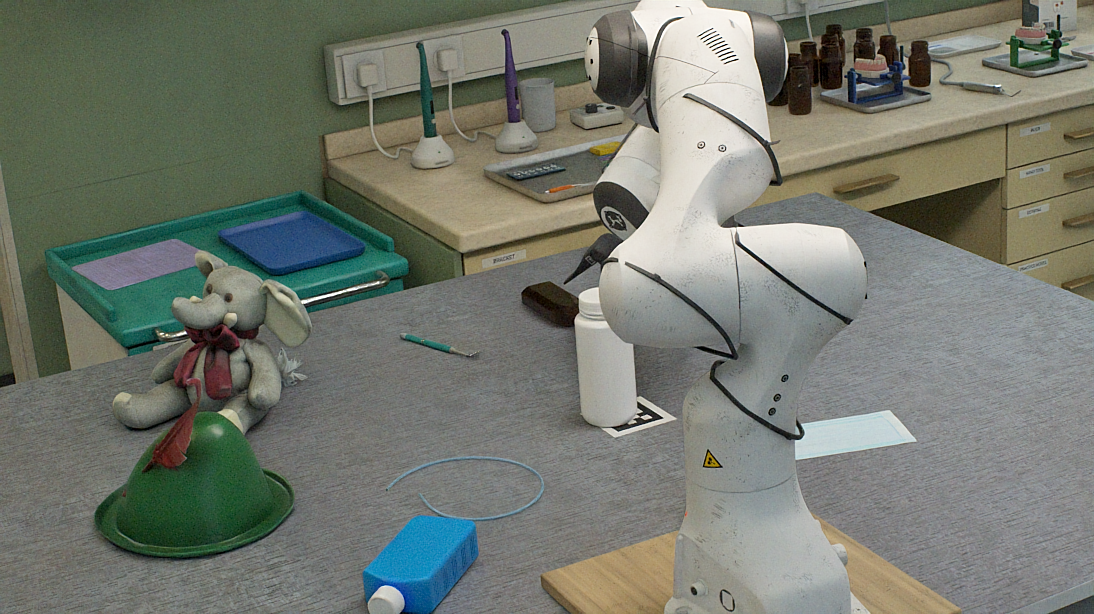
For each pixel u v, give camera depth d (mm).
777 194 3304
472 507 2088
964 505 1993
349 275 3007
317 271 3028
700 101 1733
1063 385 2279
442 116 3577
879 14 4046
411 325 2671
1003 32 4114
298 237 3206
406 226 3172
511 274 2853
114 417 2424
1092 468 2051
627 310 1663
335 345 2617
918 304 2591
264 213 3375
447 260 3036
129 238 3258
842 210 3032
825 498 2039
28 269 3266
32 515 2152
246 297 2350
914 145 3431
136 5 3227
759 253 1658
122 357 2891
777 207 3075
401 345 2597
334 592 1920
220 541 2043
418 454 2238
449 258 3026
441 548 1906
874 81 3538
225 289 2351
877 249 2831
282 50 3388
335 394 2442
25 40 3147
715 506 1734
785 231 1677
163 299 2954
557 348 2539
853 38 4015
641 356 2486
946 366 2368
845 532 1958
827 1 3893
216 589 1945
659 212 1700
